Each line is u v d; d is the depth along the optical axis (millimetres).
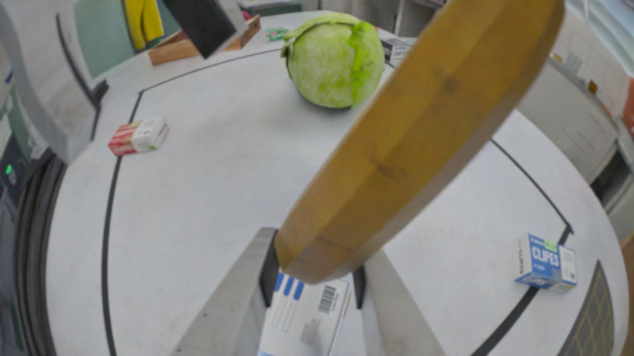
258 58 505
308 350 123
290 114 346
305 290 146
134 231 214
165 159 285
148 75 501
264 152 293
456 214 241
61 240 188
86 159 290
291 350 122
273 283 83
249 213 236
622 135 470
